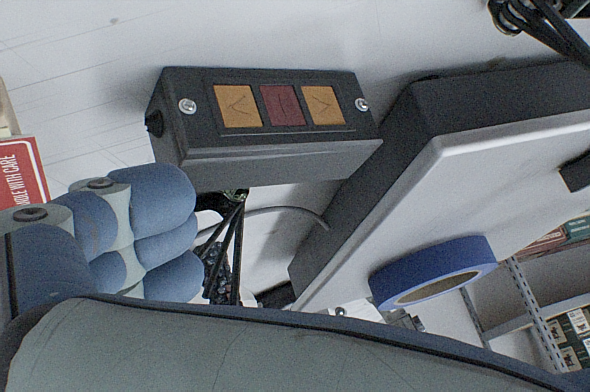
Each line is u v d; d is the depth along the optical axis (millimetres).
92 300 58
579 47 252
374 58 299
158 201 105
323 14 254
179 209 109
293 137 263
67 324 55
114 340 52
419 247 462
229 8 232
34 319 60
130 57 239
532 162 348
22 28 207
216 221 436
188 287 136
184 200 109
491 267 506
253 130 254
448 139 292
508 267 2491
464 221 431
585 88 345
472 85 324
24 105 246
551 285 3020
